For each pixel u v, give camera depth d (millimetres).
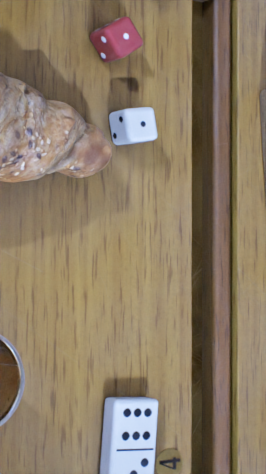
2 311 477
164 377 525
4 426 475
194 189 553
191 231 537
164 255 527
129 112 497
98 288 505
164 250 527
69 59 500
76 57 503
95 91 508
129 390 513
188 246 535
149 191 523
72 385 496
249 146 560
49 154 453
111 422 496
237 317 552
